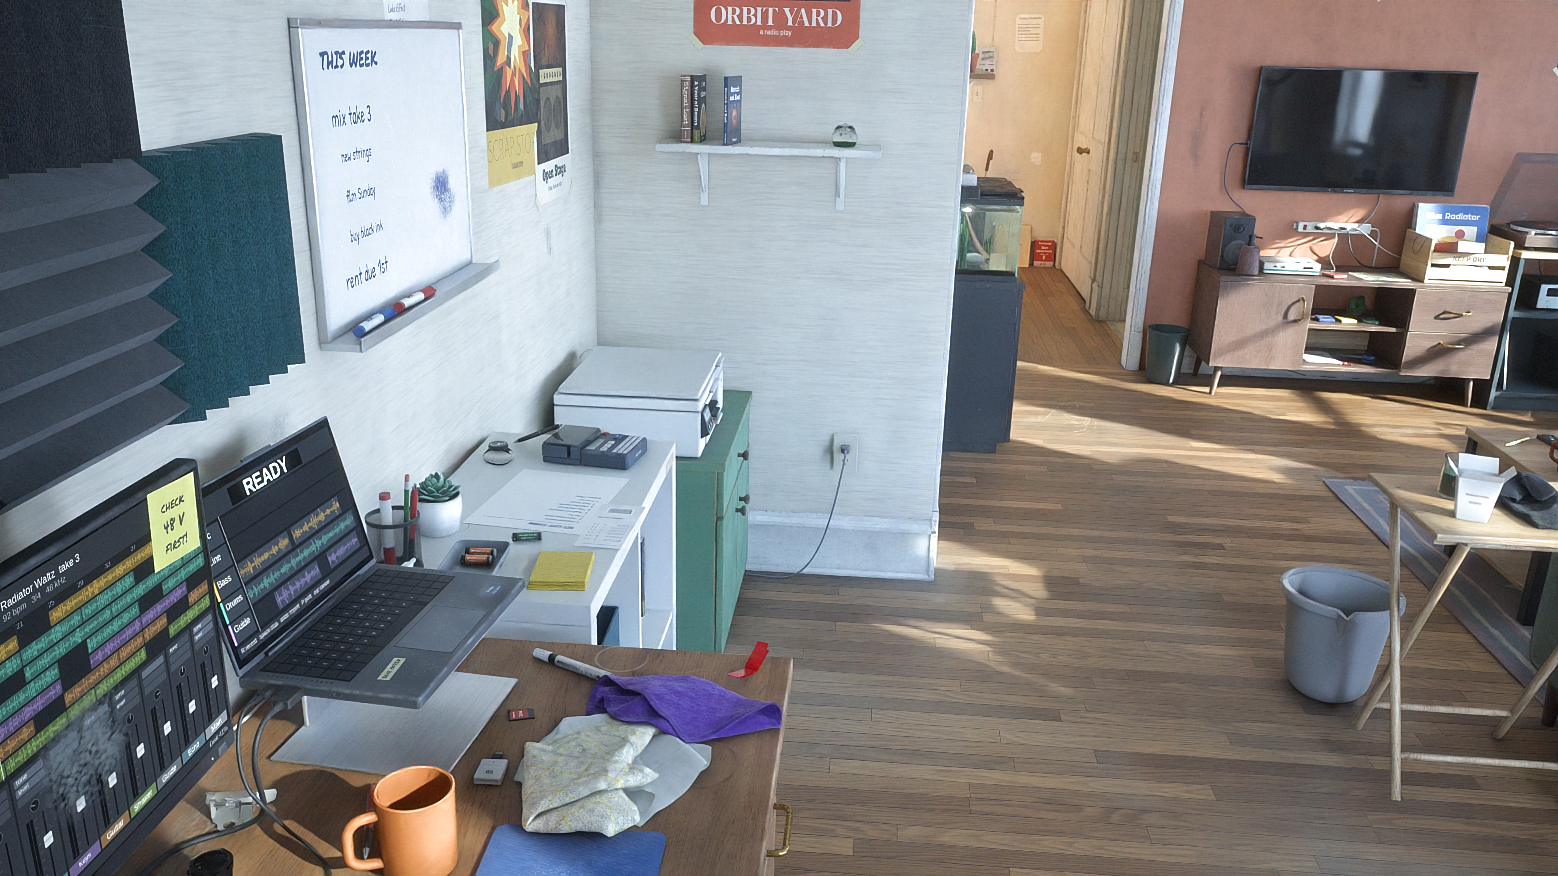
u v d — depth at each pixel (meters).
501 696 1.589
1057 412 5.407
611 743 1.464
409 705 1.335
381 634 1.466
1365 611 3.123
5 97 1.069
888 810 2.606
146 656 1.108
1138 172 6.911
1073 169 8.436
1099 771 2.764
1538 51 5.518
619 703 1.561
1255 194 5.823
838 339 3.509
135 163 1.270
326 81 1.724
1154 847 2.509
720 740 1.514
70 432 1.197
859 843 2.497
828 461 3.631
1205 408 5.524
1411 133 5.607
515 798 1.390
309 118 1.670
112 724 1.063
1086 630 3.422
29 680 0.952
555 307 3.082
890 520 3.666
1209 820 2.601
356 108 1.826
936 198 3.357
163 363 1.314
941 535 4.045
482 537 2.031
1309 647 3.010
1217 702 3.067
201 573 1.194
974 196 4.528
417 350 2.156
